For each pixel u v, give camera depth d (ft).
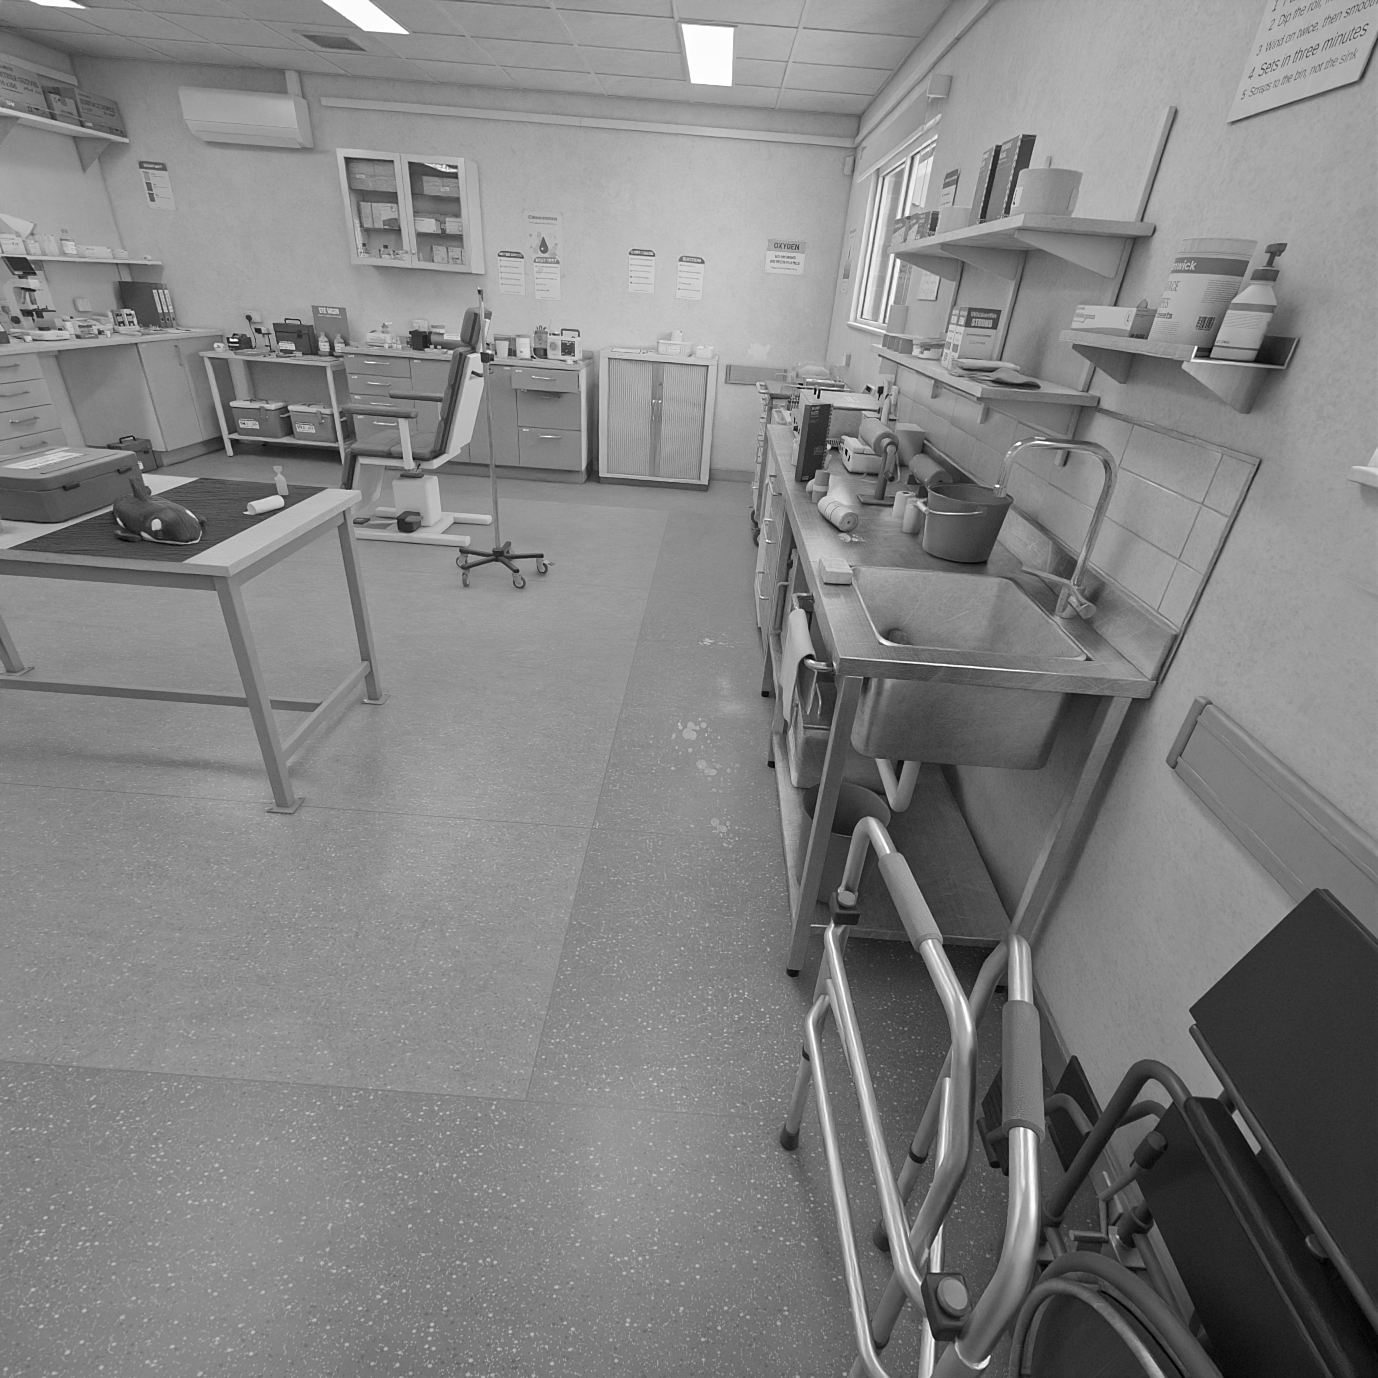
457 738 8.474
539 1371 3.642
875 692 4.793
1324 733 3.220
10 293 14.473
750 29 11.599
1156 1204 2.841
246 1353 3.625
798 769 7.156
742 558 14.829
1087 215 5.713
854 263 15.910
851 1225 2.953
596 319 18.778
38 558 5.848
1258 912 3.508
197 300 18.895
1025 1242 1.841
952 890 6.146
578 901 6.395
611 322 18.800
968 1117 2.356
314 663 9.797
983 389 5.304
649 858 6.933
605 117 16.704
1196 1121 2.593
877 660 4.388
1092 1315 2.891
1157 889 4.260
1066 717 5.443
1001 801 6.448
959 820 6.989
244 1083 4.798
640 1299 3.928
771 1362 3.734
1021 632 5.570
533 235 17.903
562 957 5.859
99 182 17.533
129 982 5.393
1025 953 2.618
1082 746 4.774
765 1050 5.265
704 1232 4.226
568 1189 4.376
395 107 16.685
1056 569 5.640
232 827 6.913
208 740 8.104
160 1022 5.133
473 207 17.164
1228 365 3.692
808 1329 3.864
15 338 14.771
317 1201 4.229
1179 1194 2.721
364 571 12.804
